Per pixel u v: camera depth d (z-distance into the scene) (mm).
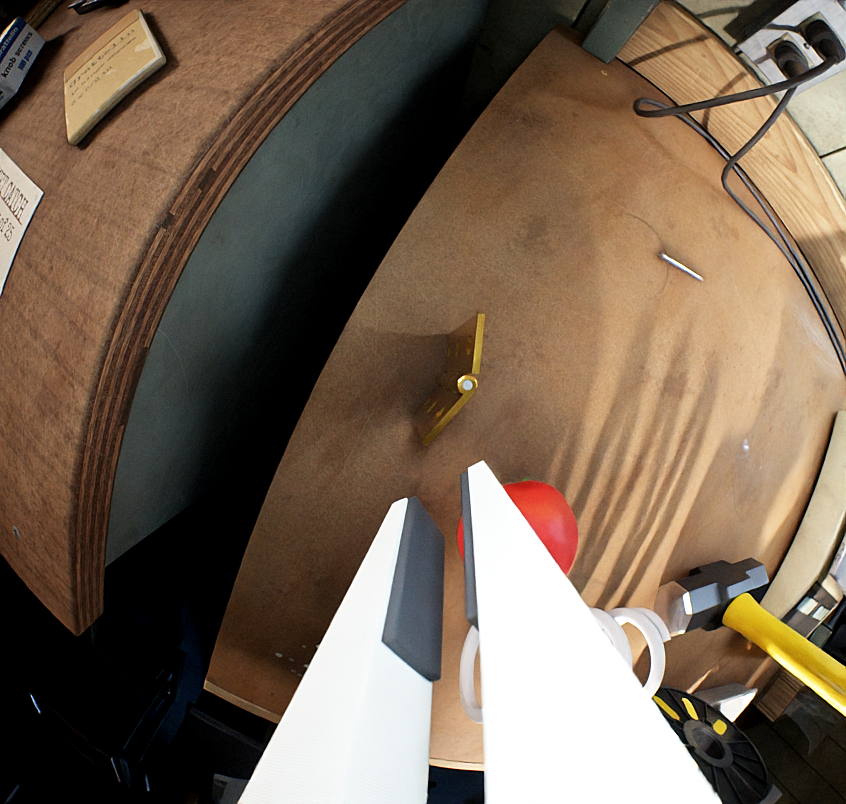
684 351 210
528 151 185
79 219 75
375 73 154
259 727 381
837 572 174
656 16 114
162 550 1062
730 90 135
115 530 138
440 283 190
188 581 1086
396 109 219
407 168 353
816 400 239
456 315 193
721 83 135
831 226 157
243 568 196
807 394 236
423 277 189
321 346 458
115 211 77
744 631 158
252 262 179
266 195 151
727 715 265
